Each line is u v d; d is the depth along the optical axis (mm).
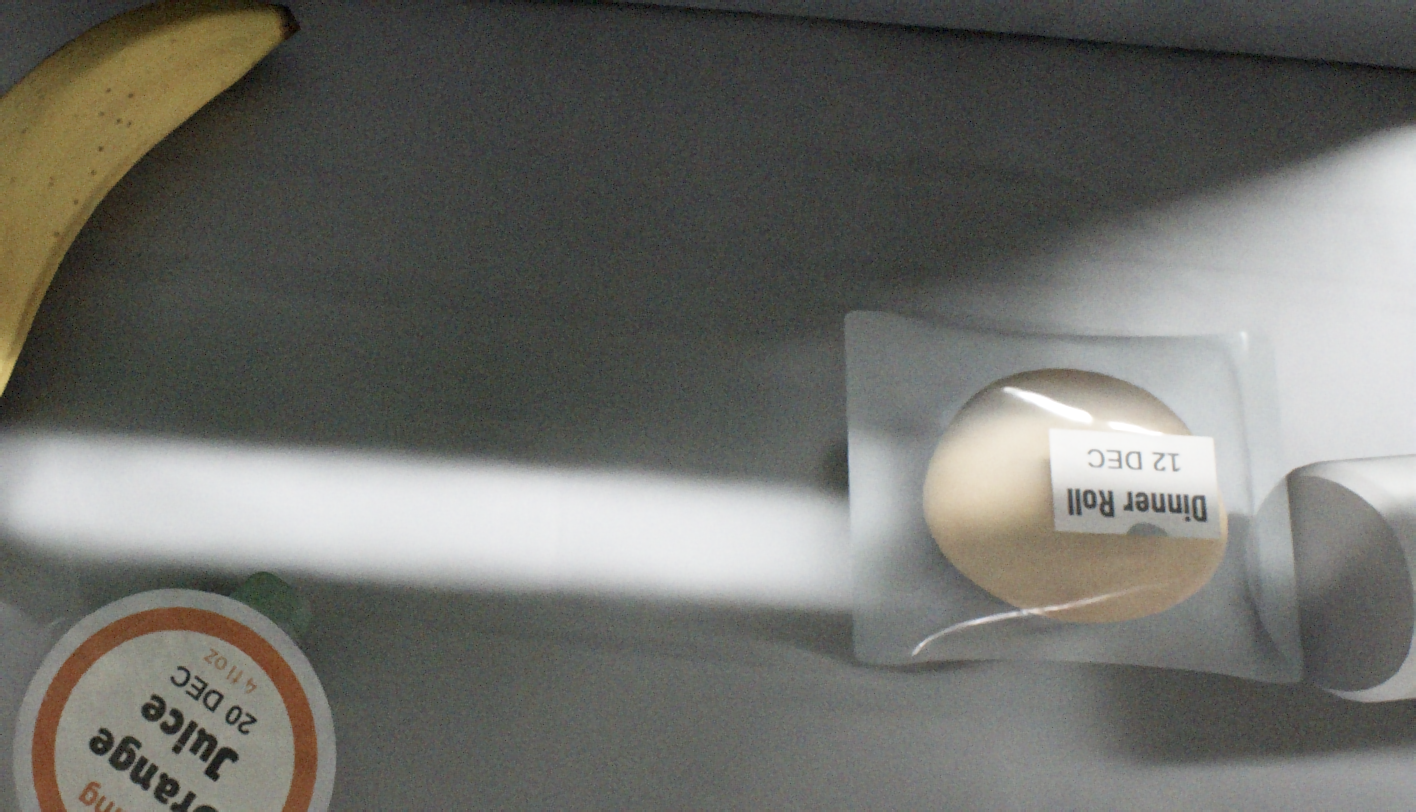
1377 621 299
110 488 353
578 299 363
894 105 375
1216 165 370
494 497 351
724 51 379
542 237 367
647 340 360
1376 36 354
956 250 365
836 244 366
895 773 334
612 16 381
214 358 360
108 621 298
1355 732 335
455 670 341
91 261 367
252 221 369
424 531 349
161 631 297
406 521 350
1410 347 357
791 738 337
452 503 351
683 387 357
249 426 356
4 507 352
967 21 369
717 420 355
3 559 349
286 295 364
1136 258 364
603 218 368
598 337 361
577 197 369
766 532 348
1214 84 375
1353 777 332
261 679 295
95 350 361
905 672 340
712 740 337
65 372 360
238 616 298
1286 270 363
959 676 340
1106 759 334
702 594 345
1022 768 334
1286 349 358
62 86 339
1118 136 372
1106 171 370
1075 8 356
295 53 380
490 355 360
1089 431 301
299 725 293
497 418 356
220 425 356
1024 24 368
